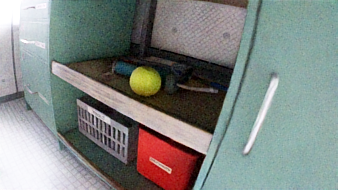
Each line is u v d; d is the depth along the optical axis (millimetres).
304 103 236
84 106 797
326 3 176
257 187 314
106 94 496
